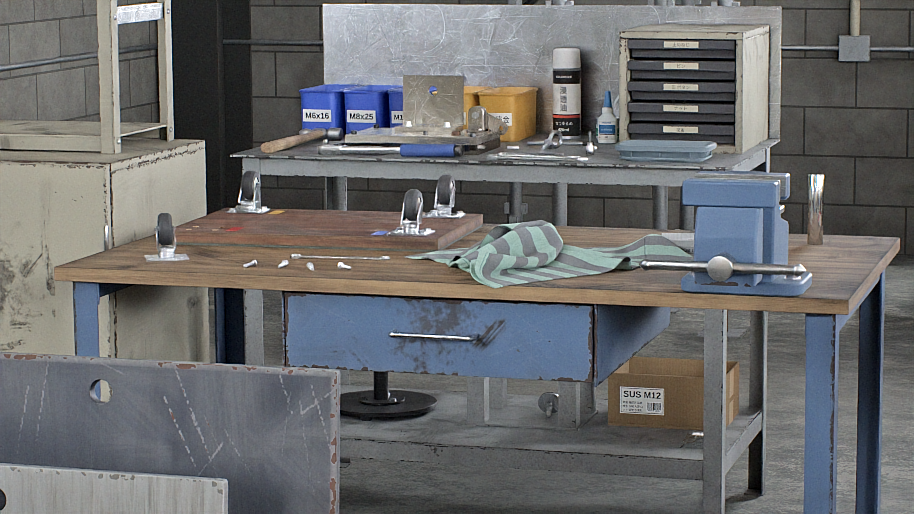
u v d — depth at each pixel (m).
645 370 5.561
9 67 8.528
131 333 3.921
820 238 3.771
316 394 2.439
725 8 5.485
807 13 9.342
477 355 3.442
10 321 3.896
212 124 9.757
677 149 4.974
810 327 3.290
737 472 5.798
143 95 9.716
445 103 5.355
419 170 5.138
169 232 3.666
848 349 7.391
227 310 4.201
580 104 5.540
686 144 5.091
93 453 2.520
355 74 5.777
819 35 9.341
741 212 3.180
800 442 6.116
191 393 2.481
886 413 6.456
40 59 8.814
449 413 5.534
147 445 2.500
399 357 3.478
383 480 5.745
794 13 9.357
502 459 5.178
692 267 3.161
